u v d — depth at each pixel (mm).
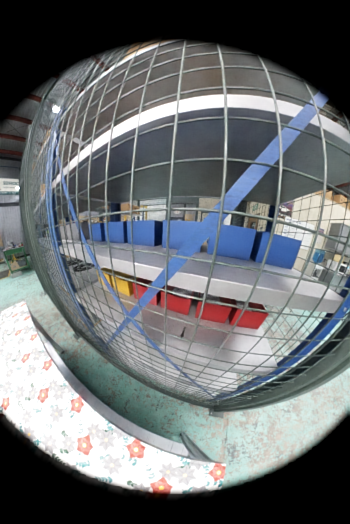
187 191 424
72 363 564
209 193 415
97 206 664
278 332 1013
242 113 58
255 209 2841
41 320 813
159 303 496
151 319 396
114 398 433
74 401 122
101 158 165
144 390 539
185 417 374
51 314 963
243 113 57
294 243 209
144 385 576
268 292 127
